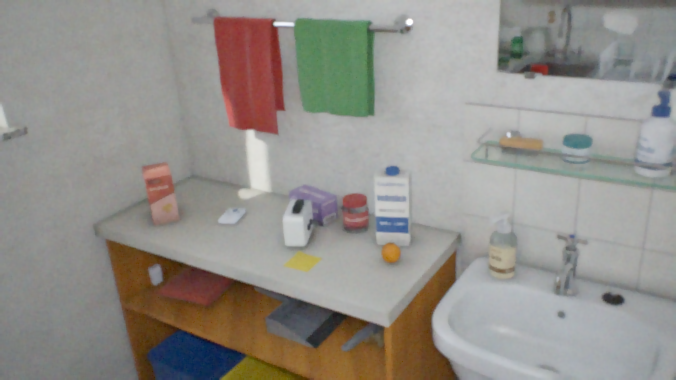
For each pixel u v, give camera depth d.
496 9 1.417
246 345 1.748
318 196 1.780
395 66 1.607
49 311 1.804
